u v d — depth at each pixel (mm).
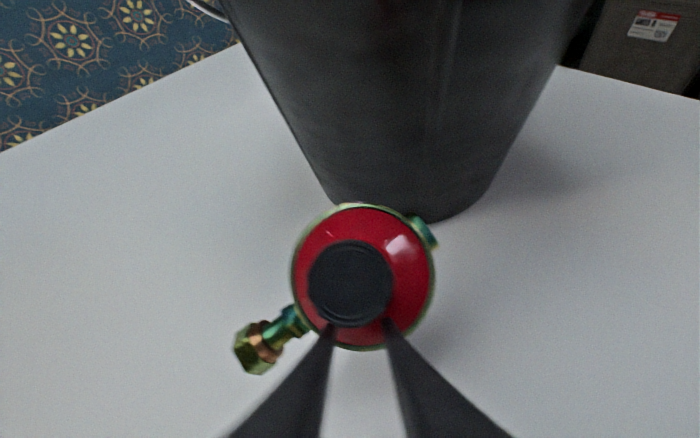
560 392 205
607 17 963
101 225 386
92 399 253
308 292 111
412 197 262
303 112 214
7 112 532
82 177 461
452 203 282
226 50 686
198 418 231
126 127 537
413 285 142
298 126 238
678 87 936
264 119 479
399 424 209
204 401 238
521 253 271
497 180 327
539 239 277
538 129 366
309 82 183
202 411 234
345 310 110
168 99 579
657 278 240
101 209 406
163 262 332
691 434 182
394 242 144
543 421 197
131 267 335
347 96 181
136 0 557
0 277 358
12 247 387
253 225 344
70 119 590
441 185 250
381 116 188
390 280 110
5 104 525
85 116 591
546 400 204
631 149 324
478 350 229
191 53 655
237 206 367
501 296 251
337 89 179
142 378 257
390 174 236
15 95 527
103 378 262
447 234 296
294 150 417
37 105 551
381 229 146
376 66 159
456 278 267
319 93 187
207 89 578
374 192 263
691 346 209
